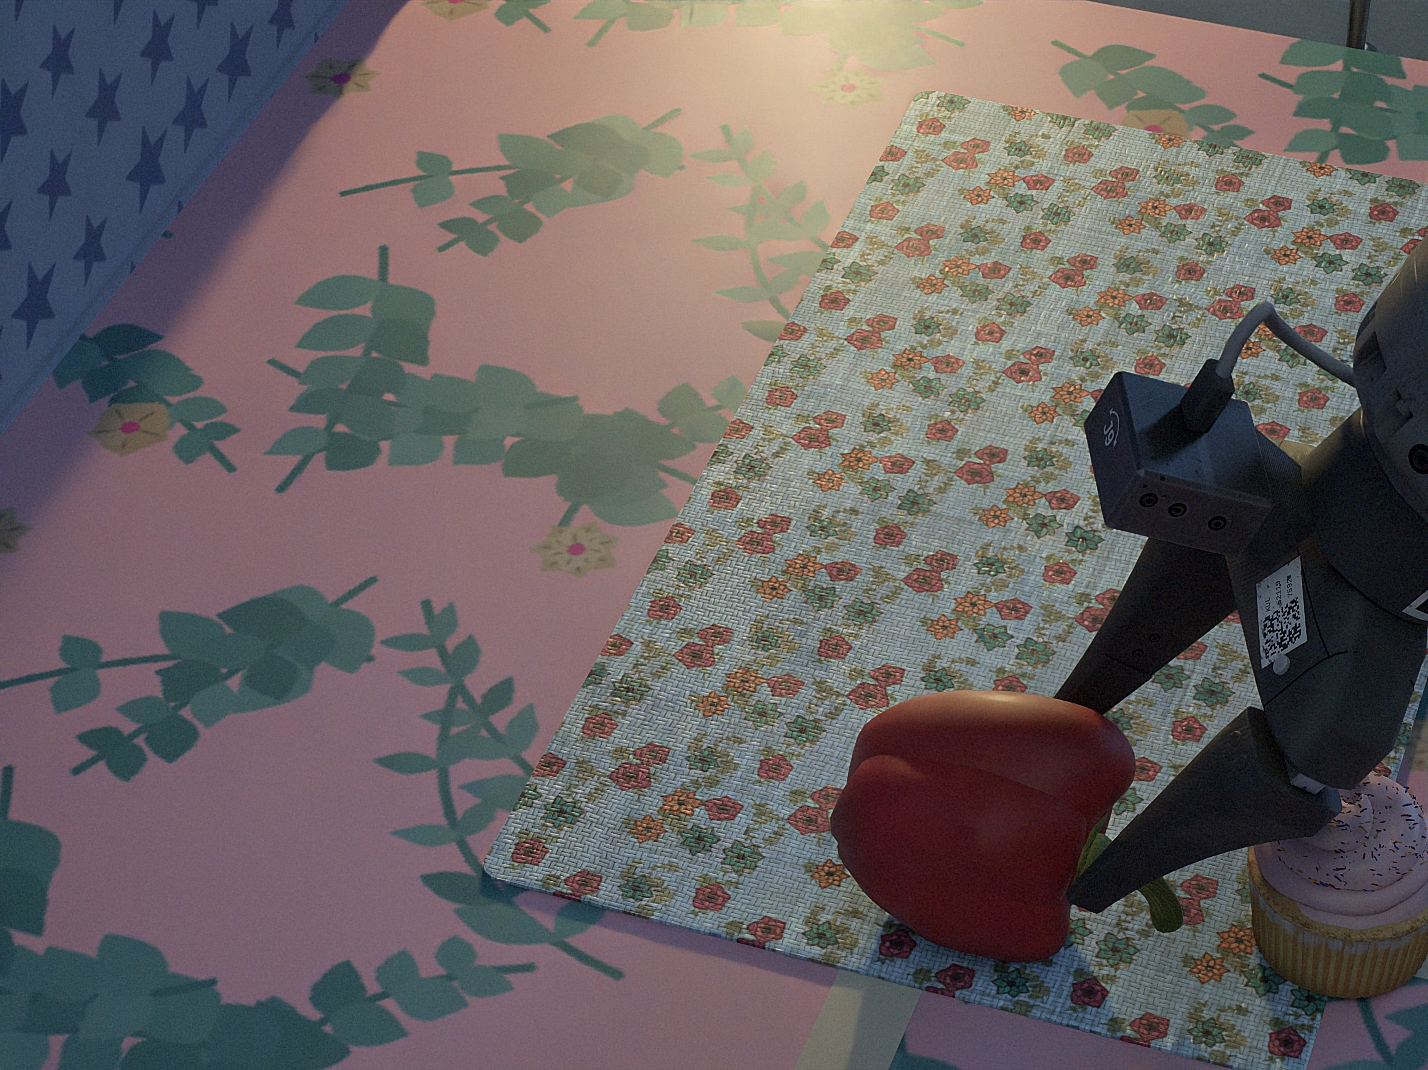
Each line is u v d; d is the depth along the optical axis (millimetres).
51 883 1142
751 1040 1089
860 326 1351
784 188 1421
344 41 1505
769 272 1380
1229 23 2063
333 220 1409
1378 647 998
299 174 1433
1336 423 1304
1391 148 1436
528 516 1274
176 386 1332
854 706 1196
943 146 1438
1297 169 1423
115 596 1244
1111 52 1491
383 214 1412
